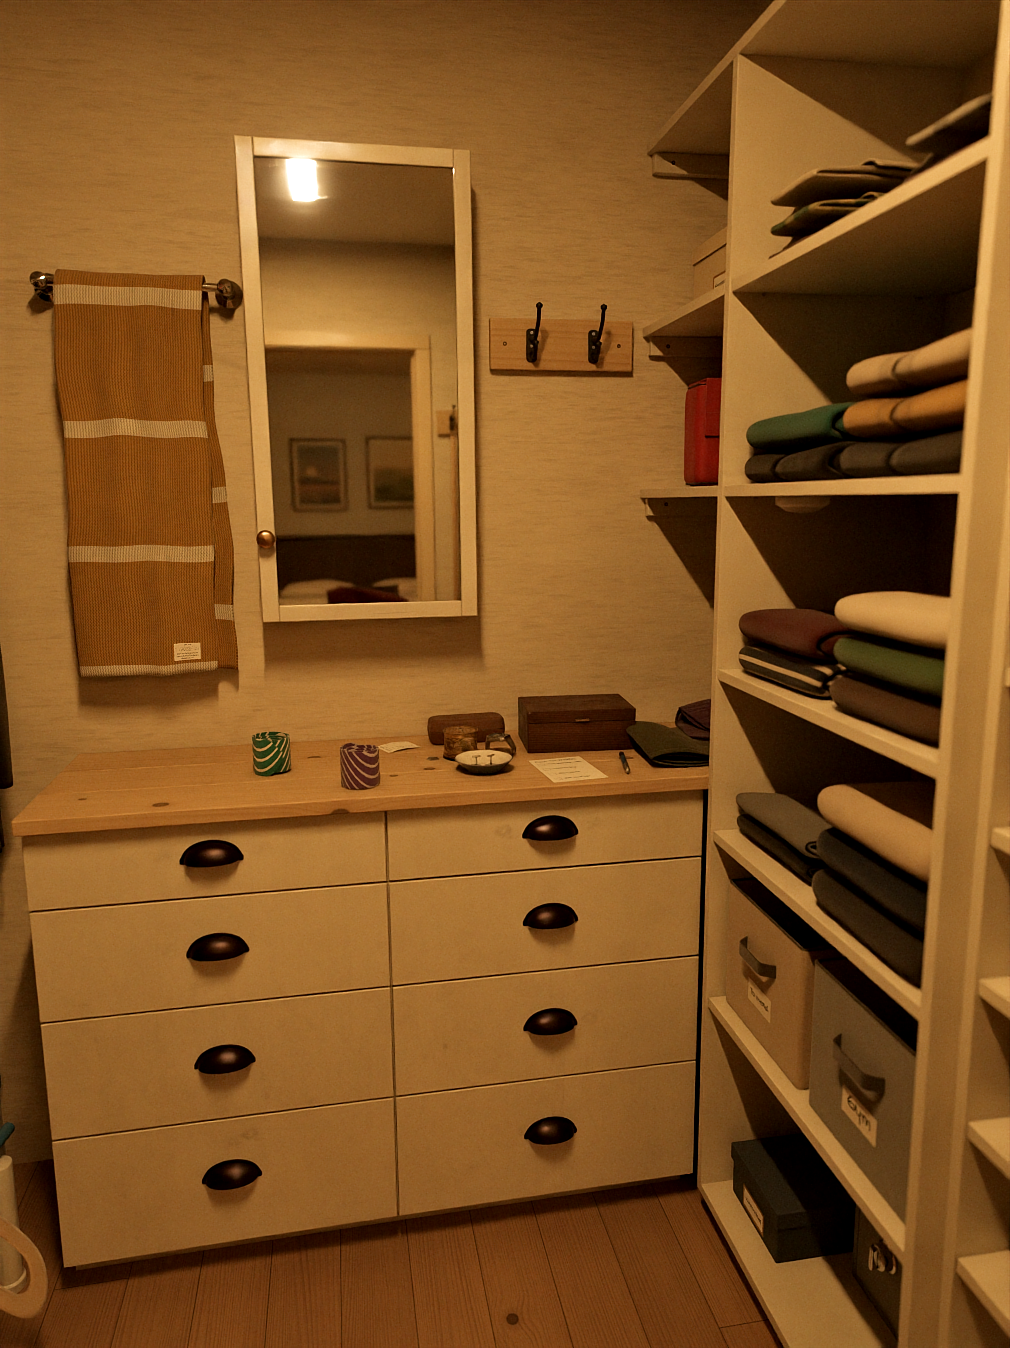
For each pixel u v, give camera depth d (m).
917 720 1.140
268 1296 1.693
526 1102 1.790
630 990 1.789
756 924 1.616
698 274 1.882
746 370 1.577
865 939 1.249
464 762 1.767
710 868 1.731
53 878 1.553
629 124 1.893
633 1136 1.848
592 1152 1.837
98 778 1.733
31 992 1.980
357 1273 1.739
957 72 1.554
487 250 1.885
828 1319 1.550
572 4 1.835
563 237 1.908
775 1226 1.644
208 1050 1.653
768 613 1.559
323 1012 1.682
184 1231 1.707
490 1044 1.755
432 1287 1.707
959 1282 1.151
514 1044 1.764
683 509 2.034
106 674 1.804
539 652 2.053
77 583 1.776
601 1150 1.840
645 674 2.108
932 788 1.357
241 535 1.894
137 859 1.573
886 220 1.163
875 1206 1.257
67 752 1.907
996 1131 1.093
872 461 1.195
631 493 2.028
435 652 2.010
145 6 1.705
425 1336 1.609
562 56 1.848
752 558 1.639
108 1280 1.733
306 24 1.756
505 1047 1.762
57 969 1.581
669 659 2.112
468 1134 1.780
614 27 1.856
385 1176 1.763
